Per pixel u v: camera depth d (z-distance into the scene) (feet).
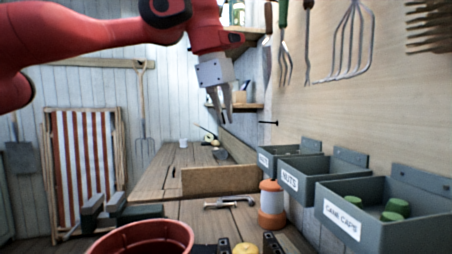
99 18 6.445
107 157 6.718
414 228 0.739
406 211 0.958
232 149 5.373
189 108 7.467
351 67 1.421
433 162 0.955
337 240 1.684
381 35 1.189
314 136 1.882
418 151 1.017
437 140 0.937
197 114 7.562
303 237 2.158
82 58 6.440
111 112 6.794
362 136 1.352
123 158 6.873
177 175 4.015
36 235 6.894
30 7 1.332
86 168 6.599
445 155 0.909
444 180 0.904
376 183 1.180
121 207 2.178
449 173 0.897
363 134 1.344
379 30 1.200
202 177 3.150
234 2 3.404
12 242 6.645
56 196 6.520
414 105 1.028
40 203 6.787
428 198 0.971
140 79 6.687
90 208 2.028
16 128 6.101
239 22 3.162
